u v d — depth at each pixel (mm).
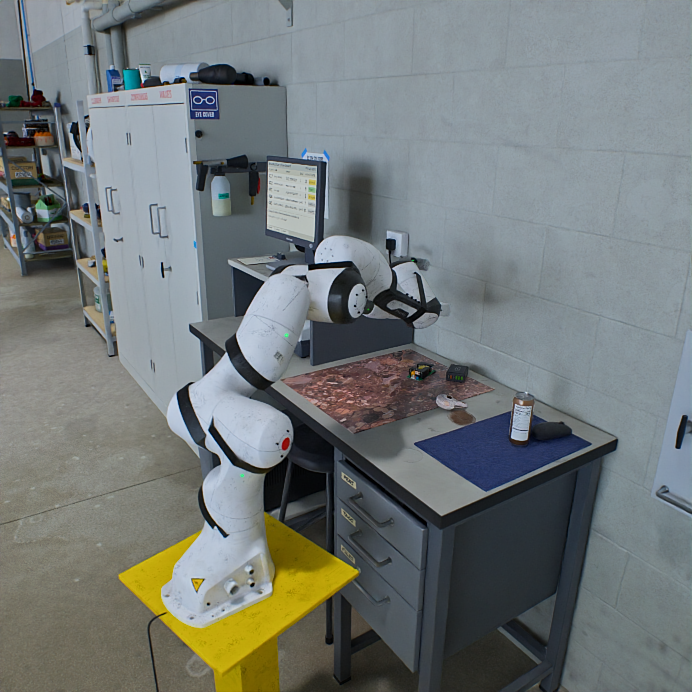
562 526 1701
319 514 2585
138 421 3624
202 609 1101
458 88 1842
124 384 4119
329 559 1263
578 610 1831
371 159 2268
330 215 2575
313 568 1237
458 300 2020
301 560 1259
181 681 1950
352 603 1722
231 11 2982
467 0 1746
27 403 3828
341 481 1638
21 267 6841
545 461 1475
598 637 1784
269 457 1024
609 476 1650
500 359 1911
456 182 1925
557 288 1678
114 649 2063
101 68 5176
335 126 2422
